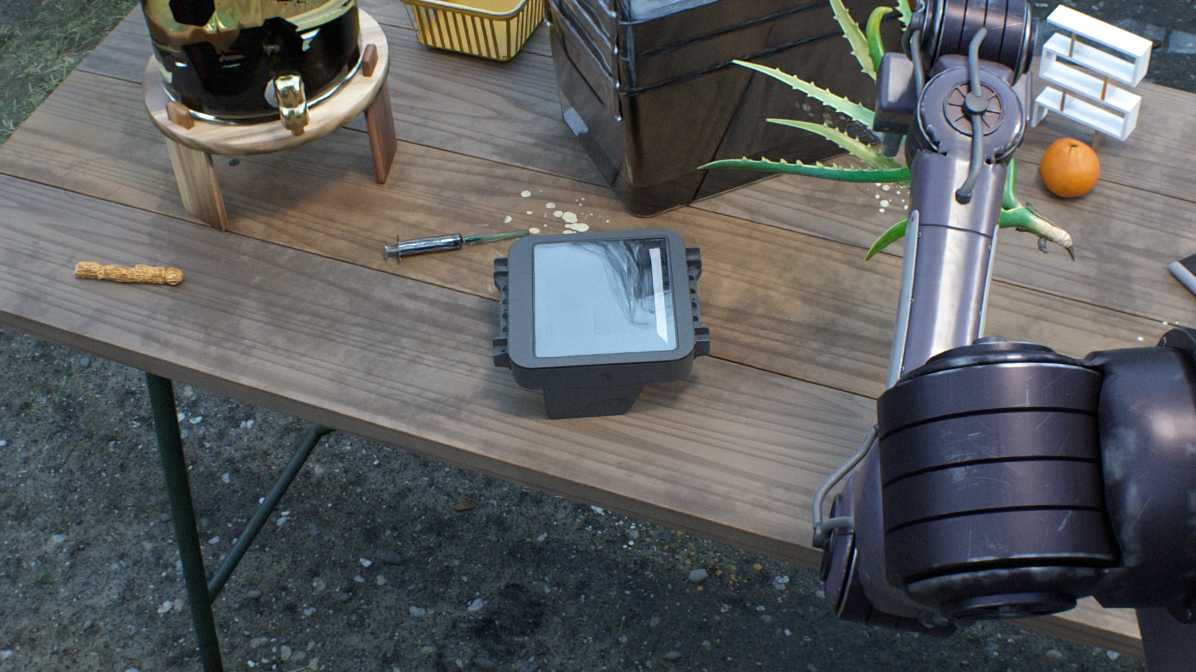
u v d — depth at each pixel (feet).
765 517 4.440
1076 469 2.139
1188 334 2.216
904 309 3.370
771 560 7.379
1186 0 10.102
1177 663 2.288
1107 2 10.127
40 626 7.324
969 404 2.167
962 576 2.140
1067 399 2.164
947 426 2.176
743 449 4.605
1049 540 2.100
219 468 7.918
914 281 3.378
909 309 3.358
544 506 7.661
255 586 7.431
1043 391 2.157
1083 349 4.784
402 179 5.463
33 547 7.638
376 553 7.526
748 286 5.037
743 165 4.344
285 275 5.183
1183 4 10.091
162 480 7.884
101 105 5.852
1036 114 5.439
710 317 4.957
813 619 7.149
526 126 5.614
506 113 5.668
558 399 4.641
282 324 5.037
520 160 5.494
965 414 2.172
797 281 5.040
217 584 6.542
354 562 7.497
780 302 4.983
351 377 4.871
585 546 7.492
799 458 4.571
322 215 5.365
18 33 10.558
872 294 4.985
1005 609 2.210
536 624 7.217
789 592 7.255
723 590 7.284
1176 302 4.892
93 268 5.195
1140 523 2.107
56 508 7.795
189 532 6.076
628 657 7.074
